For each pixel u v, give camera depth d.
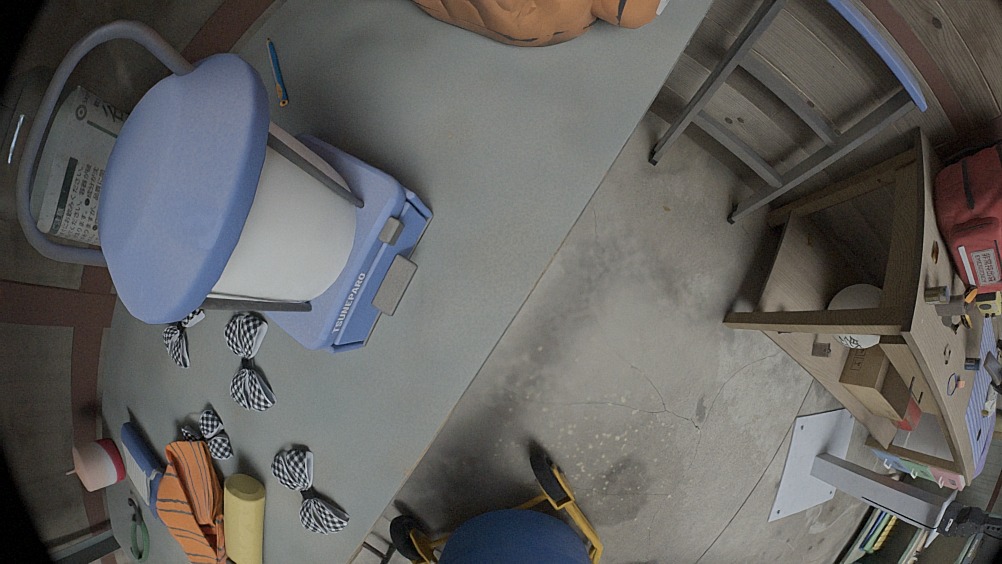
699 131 1.120
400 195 0.170
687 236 1.156
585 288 1.131
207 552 0.170
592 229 1.153
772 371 1.104
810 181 0.898
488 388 1.092
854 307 0.760
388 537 1.014
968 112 0.210
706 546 1.016
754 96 0.802
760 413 1.085
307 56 0.249
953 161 0.298
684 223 1.161
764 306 0.953
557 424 1.081
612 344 1.112
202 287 0.069
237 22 0.235
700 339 1.116
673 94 1.040
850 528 0.987
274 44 0.252
